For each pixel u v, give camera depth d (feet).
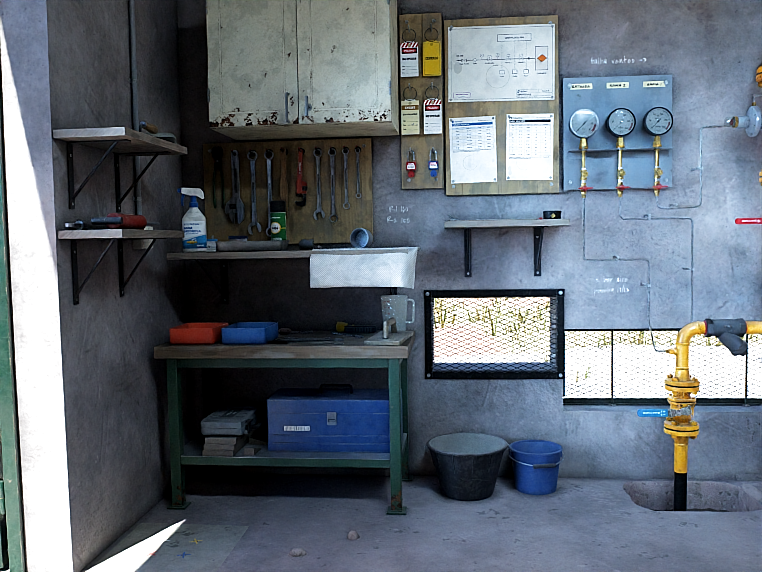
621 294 9.727
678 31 9.424
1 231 7.020
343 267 8.715
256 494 9.546
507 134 9.679
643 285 9.689
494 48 9.621
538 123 9.627
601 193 9.666
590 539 7.919
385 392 9.456
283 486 9.844
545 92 9.591
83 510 7.427
